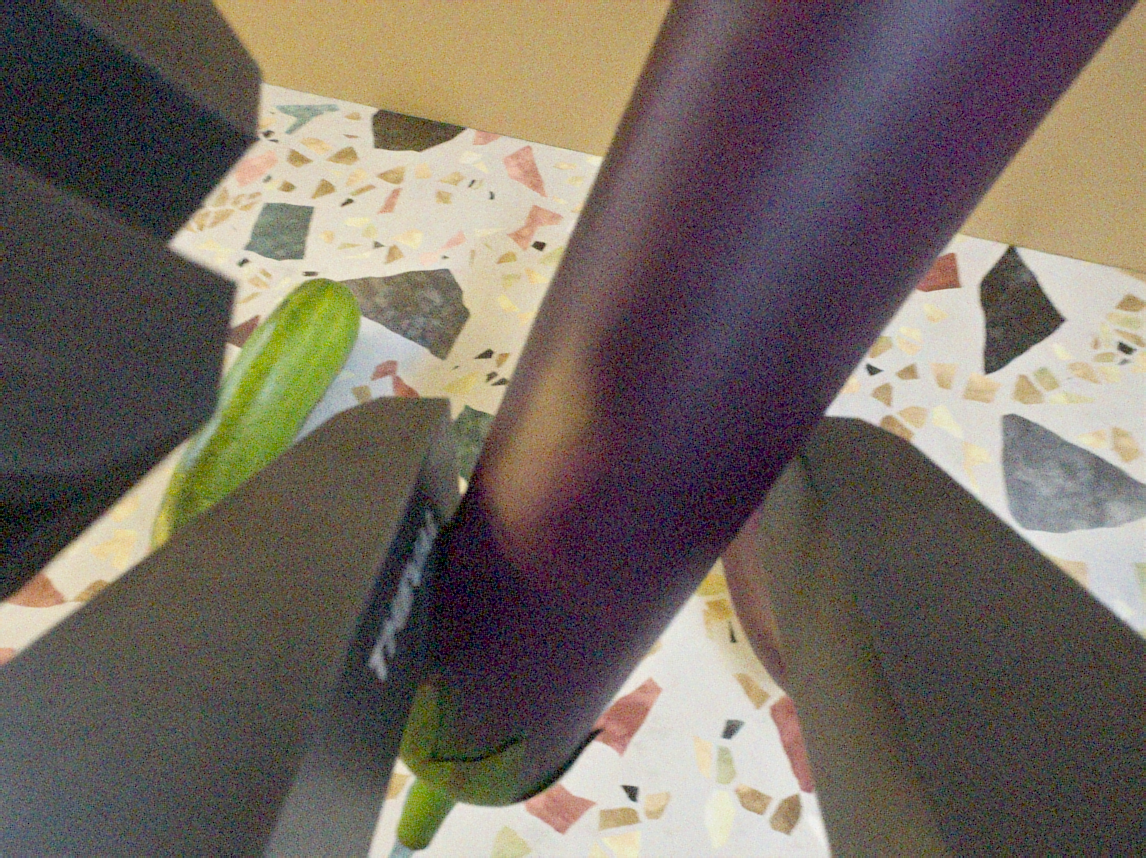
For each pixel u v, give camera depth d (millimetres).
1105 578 286
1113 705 55
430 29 403
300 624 60
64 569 321
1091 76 293
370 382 362
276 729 52
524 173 434
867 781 59
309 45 451
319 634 59
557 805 259
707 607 291
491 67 410
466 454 336
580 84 396
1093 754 51
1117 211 339
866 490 77
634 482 71
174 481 295
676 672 279
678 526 73
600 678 81
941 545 70
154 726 52
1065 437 319
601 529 72
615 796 259
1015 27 57
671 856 248
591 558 73
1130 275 362
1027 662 58
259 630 60
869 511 74
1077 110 307
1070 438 319
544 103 418
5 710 53
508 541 76
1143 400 326
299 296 334
